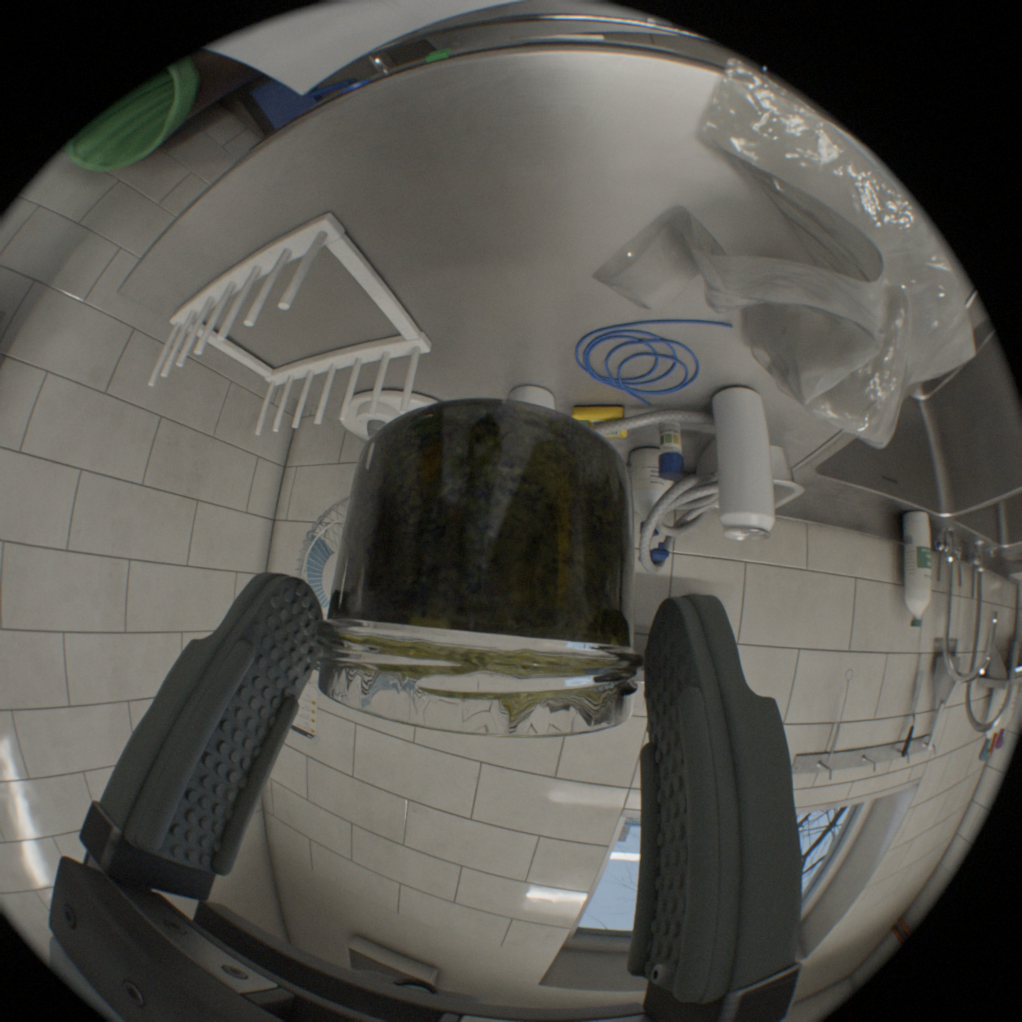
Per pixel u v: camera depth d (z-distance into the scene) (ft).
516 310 0.908
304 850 2.569
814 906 1.177
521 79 0.174
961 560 0.793
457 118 0.288
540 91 0.199
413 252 0.701
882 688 1.198
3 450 0.650
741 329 0.690
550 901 1.838
